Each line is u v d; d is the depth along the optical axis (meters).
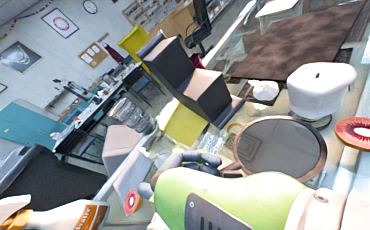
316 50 0.284
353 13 0.289
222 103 0.298
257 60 0.373
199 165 0.160
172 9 5.155
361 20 0.873
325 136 0.515
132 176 0.370
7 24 2.900
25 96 3.334
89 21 3.760
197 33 2.406
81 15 3.622
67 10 3.429
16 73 3.150
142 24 4.597
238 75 0.380
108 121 3.686
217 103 0.288
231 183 0.073
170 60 0.286
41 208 1.252
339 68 0.177
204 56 2.518
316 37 0.306
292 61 0.302
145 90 3.538
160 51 0.271
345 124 0.168
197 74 0.309
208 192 0.073
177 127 0.400
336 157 0.463
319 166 0.171
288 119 0.227
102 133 3.354
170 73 0.299
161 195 0.091
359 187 0.156
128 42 3.553
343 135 0.162
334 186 0.419
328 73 0.186
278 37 0.383
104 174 2.059
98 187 1.778
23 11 2.992
